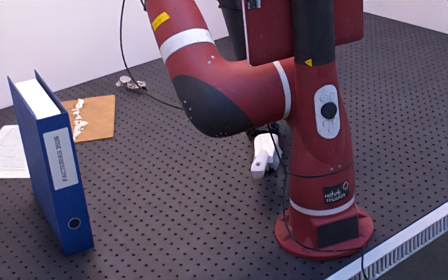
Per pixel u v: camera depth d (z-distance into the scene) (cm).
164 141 197.0
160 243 153.6
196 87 136.6
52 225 157.0
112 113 214.5
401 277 223.7
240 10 159.5
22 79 225.2
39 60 227.3
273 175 177.2
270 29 134.8
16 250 154.1
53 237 157.8
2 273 147.0
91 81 240.2
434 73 230.6
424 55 245.4
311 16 132.6
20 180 181.6
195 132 201.4
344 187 145.4
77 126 205.6
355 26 144.3
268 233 154.9
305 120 141.1
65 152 144.2
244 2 131.1
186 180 177.2
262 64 136.9
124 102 222.6
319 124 140.1
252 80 138.7
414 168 176.7
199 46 140.1
